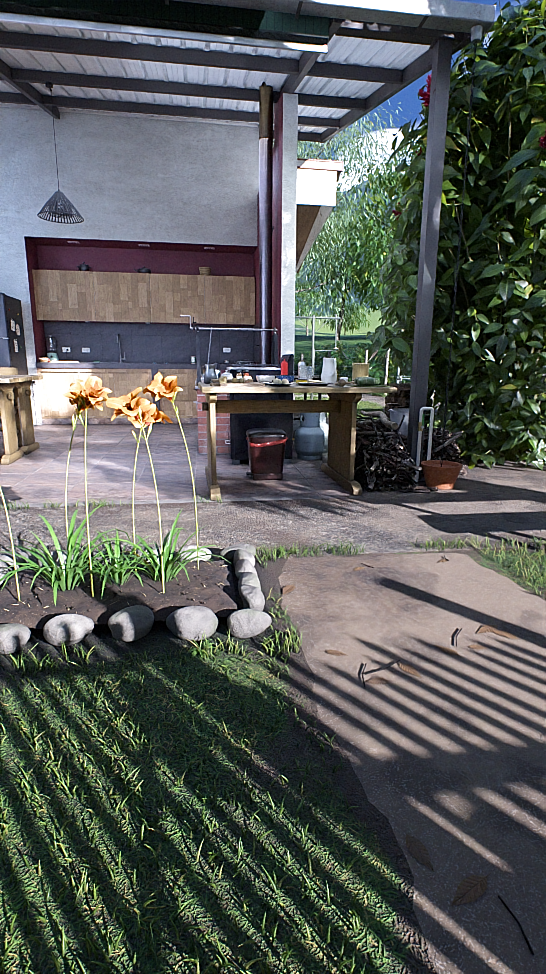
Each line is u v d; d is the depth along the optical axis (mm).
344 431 3969
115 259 7876
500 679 1581
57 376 7602
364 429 4402
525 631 1868
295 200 5310
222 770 1221
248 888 947
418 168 4229
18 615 1791
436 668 1635
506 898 932
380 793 1158
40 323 7772
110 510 3327
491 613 2000
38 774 1203
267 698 1484
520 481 4295
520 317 4175
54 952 842
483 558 2574
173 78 5223
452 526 3071
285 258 5424
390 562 2503
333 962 832
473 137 4320
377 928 882
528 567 2466
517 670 1628
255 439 4112
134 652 1711
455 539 2843
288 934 872
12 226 7091
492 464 5017
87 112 6876
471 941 862
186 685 1540
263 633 1840
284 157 5204
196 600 1931
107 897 929
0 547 2651
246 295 7950
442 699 1484
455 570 2414
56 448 5649
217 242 7517
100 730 1348
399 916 902
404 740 1320
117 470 4546
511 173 4279
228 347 8405
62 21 3175
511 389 4429
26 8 3103
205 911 907
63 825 1058
